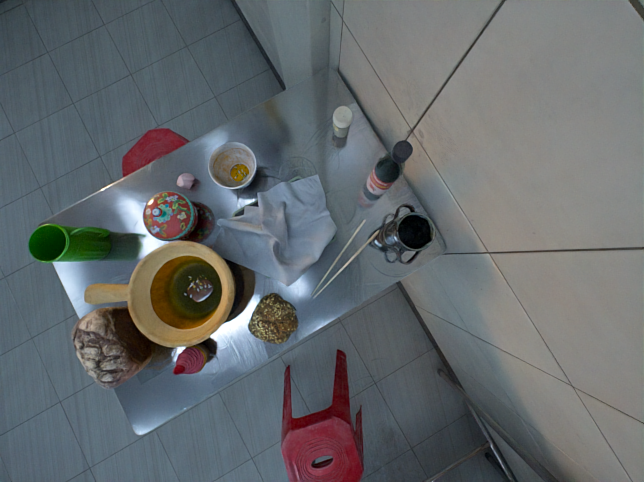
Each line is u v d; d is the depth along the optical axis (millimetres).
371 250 563
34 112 1375
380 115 556
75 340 446
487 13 252
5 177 1340
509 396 707
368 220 570
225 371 537
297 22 570
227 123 590
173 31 1426
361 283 556
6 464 1205
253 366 538
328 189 576
